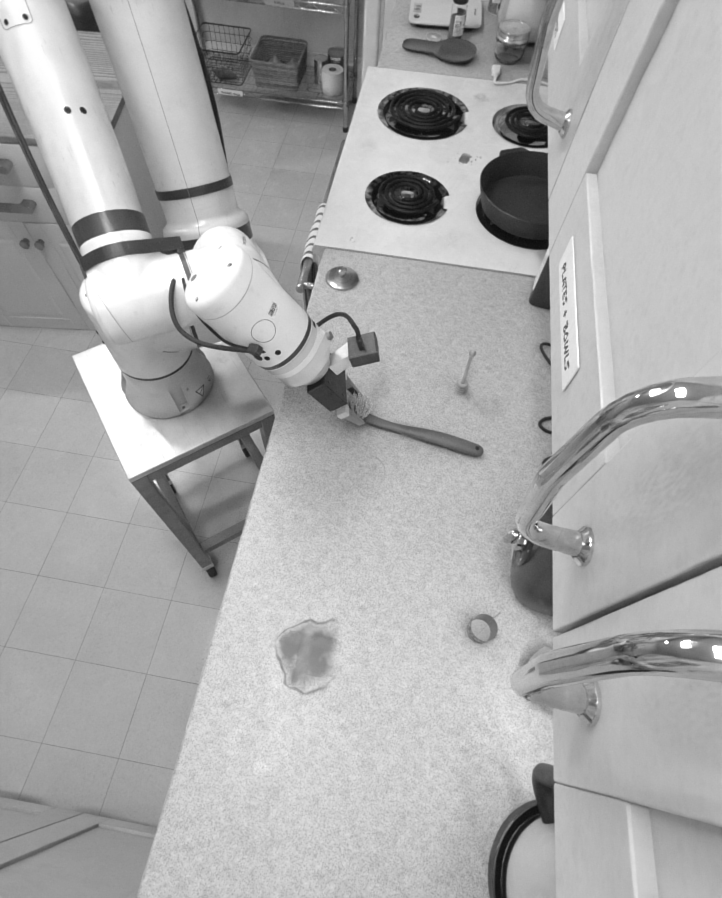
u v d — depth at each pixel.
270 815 0.618
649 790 0.171
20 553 1.698
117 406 1.112
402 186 1.169
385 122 1.300
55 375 2.037
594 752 0.211
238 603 0.736
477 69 1.430
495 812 0.624
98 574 1.672
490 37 1.512
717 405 0.140
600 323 0.289
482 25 1.544
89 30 2.251
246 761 0.644
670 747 0.164
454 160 1.235
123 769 1.420
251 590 0.745
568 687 0.215
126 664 1.546
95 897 0.826
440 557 0.774
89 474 1.838
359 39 2.750
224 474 1.850
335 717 0.670
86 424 1.935
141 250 0.677
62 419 1.943
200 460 1.874
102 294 0.667
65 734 1.456
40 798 1.386
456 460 0.851
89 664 1.544
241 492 1.819
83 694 1.505
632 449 0.221
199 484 1.829
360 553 0.774
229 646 0.708
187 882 0.588
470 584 0.755
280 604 0.736
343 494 0.818
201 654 1.565
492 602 0.744
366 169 1.210
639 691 0.186
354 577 0.757
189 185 0.825
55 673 1.530
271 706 0.674
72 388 2.010
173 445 1.070
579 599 0.250
